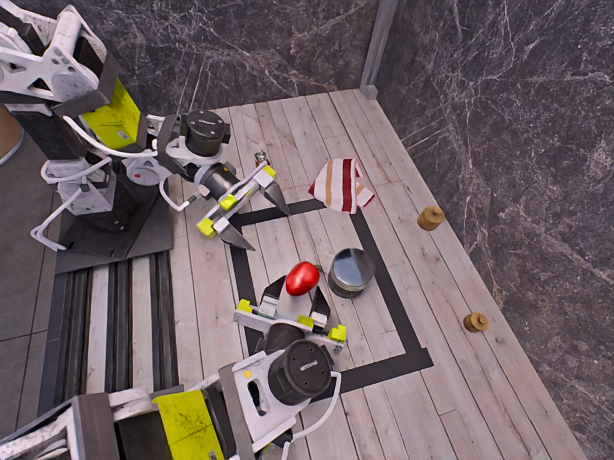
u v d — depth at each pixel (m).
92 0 0.534
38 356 1.279
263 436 0.285
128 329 0.505
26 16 0.309
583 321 0.412
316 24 0.674
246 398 0.299
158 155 0.410
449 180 0.615
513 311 0.527
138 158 0.422
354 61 0.781
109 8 0.550
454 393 0.487
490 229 0.537
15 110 0.339
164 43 0.625
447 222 0.647
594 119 0.348
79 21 0.323
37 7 0.522
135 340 0.508
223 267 0.578
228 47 0.666
